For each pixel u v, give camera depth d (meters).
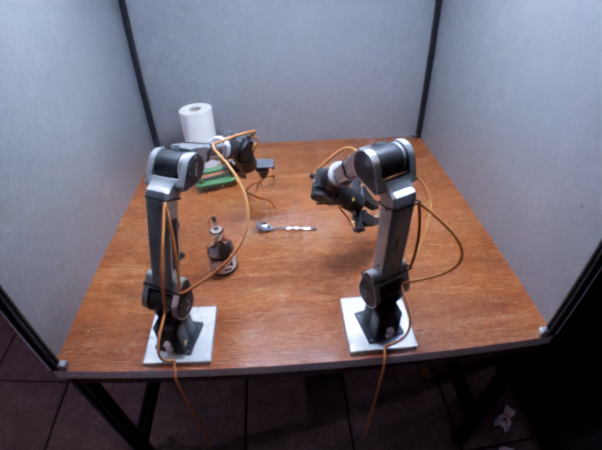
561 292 0.790
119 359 0.803
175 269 0.732
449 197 1.273
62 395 1.458
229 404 1.445
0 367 1.547
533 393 1.305
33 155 0.766
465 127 1.217
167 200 0.661
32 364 1.569
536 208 0.873
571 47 0.698
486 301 0.909
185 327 0.796
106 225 1.108
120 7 1.229
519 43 0.876
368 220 0.966
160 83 1.434
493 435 1.298
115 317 0.897
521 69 0.882
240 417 1.403
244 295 0.951
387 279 0.735
